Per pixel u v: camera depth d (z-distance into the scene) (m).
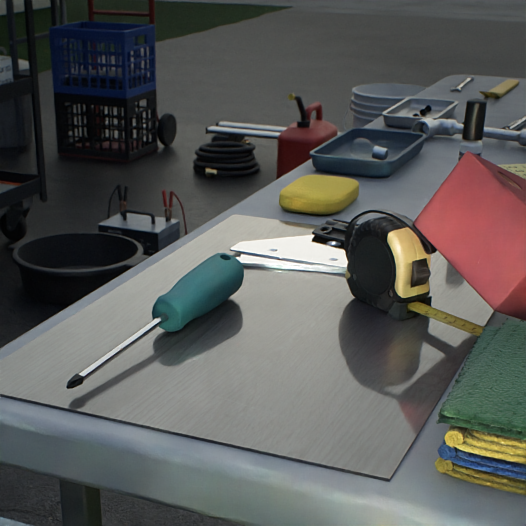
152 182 4.106
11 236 3.412
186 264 0.910
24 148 4.575
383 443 0.616
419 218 0.762
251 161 4.221
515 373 0.605
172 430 0.631
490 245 0.713
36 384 0.690
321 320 0.792
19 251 3.002
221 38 8.039
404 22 8.987
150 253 3.148
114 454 0.629
